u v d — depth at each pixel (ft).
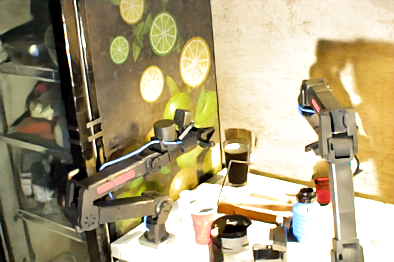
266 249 5.648
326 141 5.178
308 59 7.063
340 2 6.612
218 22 7.612
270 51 7.320
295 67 7.194
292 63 7.200
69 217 5.769
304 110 5.998
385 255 5.854
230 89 7.831
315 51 6.978
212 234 5.895
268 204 6.860
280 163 7.748
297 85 7.256
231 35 7.564
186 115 6.273
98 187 5.756
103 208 5.847
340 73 6.885
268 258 5.674
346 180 5.195
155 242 6.346
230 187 7.421
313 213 6.080
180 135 6.379
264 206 6.828
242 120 7.877
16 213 7.788
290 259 5.908
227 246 5.989
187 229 6.628
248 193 7.248
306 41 7.004
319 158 7.396
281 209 6.736
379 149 6.897
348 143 5.180
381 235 6.179
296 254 6.023
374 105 6.766
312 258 5.935
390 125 6.728
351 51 6.722
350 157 5.178
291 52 7.162
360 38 6.612
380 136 6.840
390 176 6.920
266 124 7.685
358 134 6.993
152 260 6.171
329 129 5.175
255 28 7.337
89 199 5.651
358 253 5.176
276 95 7.467
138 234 6.621
